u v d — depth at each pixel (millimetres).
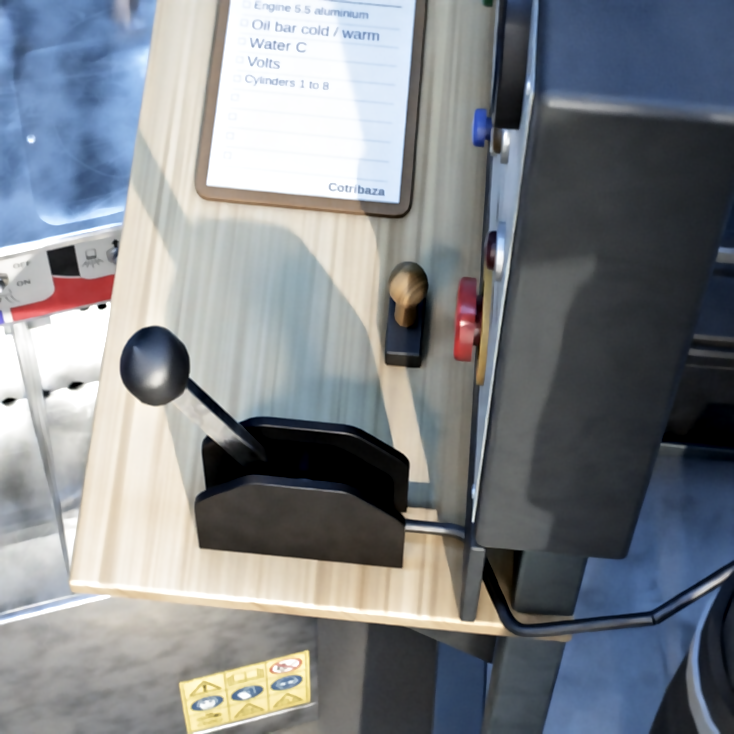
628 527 1061
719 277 1849
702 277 852
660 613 1116
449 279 1293
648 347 904
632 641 1895
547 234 835
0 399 1838
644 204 810
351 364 1264
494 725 1361
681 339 895
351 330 1275
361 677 2156
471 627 1195
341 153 1327
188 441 1239
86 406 1840
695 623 1904
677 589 1919
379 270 1295
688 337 895
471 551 1105
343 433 1141
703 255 837
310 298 1285
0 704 1868
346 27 1372
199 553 1206
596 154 784
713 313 1832
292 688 2034
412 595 1197
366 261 1298
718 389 1887
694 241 829
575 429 975
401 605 1194
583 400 950
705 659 733
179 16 1379
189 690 1964
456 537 1197
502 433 986
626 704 1867
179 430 1242
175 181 1321
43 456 1625
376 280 1292
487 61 1369
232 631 1870
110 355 1264
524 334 904
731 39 773
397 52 1364
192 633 1849
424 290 1225
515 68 826
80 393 1847
